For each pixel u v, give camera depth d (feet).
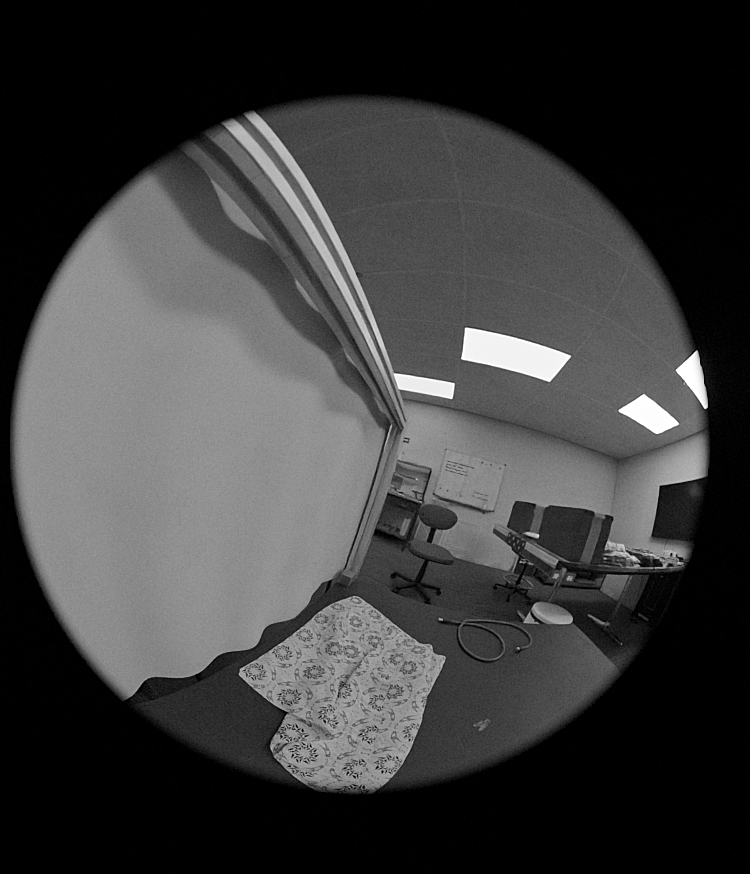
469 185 1.252
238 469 0.599
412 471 12.263
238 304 0.406
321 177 1.708
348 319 0.646
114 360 0.193
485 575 7.861
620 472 6.083
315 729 0.245
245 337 0.472
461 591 6.053
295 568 1.038
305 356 0.728
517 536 4.165
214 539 0.536
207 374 0.403
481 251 2.699
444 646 1.005
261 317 0.495
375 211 2.548
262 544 0.718
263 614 0.782
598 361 3.173
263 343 0.548
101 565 0.165
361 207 2.492
